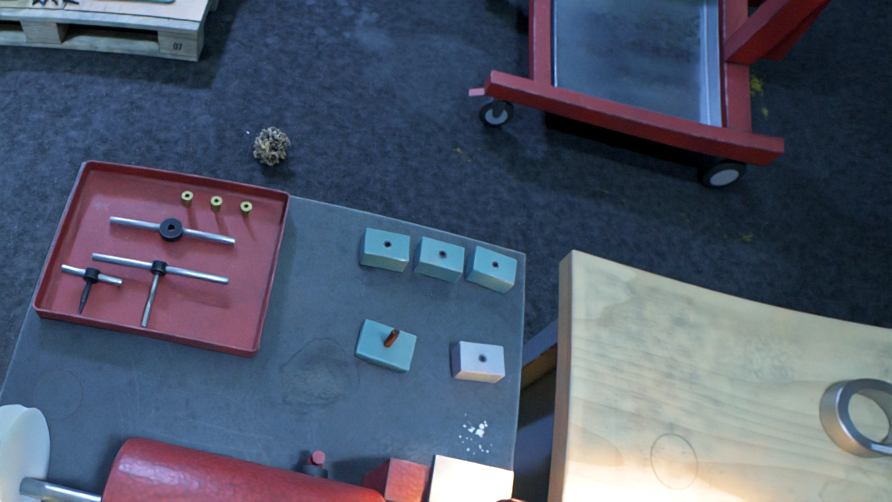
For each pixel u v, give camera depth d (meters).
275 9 1.952
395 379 0.707
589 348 0.668
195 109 1.838
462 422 0.692
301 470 0.646
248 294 0.734
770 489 0.619
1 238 1.744
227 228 0.757
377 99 1.835
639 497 0.623
